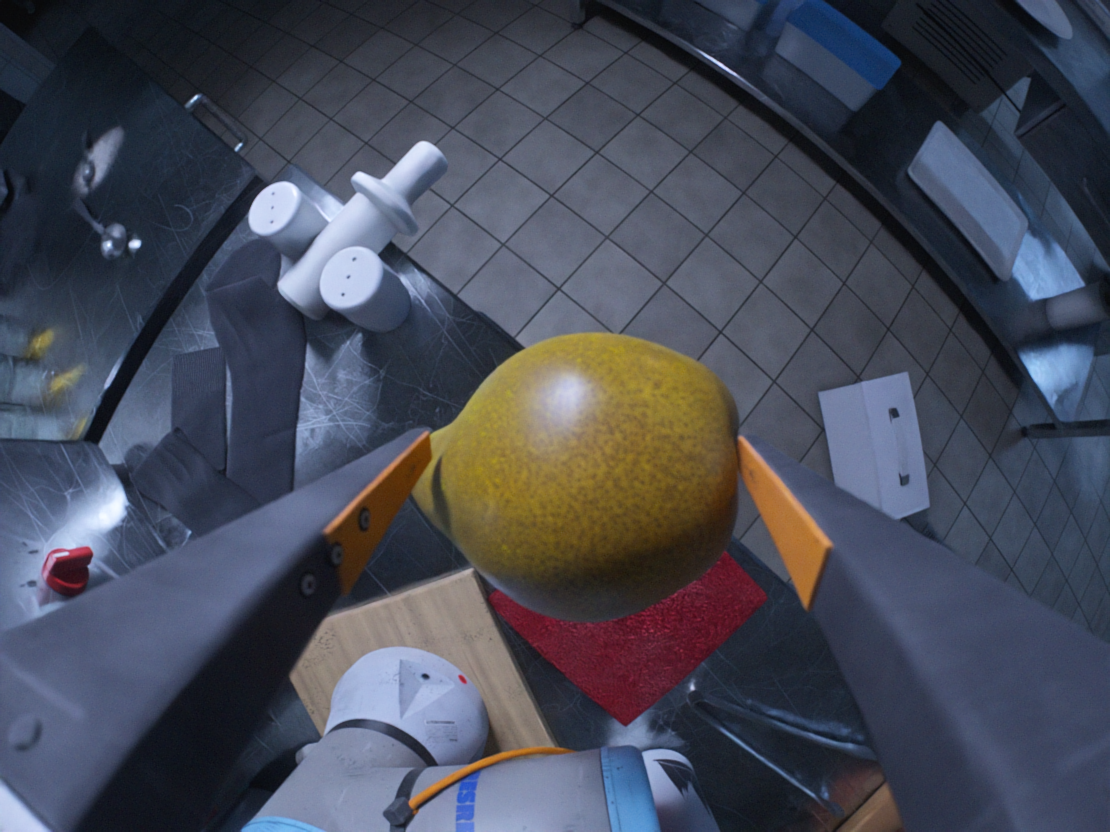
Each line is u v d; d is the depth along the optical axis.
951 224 1.017
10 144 0.409
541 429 0.099
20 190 0.399
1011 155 1.229
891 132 1.035
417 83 1.277
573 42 1.274
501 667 0.338
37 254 0.389
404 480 0.105
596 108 1.258
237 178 0.381
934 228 1.018
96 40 0.413
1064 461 1.164
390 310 0.333
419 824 0.162
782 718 0.345
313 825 0.154
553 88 1.265
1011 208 1.000
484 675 0.337
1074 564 1.140
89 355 0.377
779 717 0.345
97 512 0.283
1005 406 1.183
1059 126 0.463
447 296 0.369
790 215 1.229
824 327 1.210
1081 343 0.988
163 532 0.365
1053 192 1.217
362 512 0.083
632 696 0.338
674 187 1.239
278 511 0.076
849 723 0.342
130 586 0.050
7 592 0.161
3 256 0.393
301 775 0.193
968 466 1.178
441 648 0.339
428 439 0.121
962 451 1.181
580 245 1.235
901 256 1.216
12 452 0.229
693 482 0.096
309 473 0.364
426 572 0.358
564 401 0.100
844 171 1.234
